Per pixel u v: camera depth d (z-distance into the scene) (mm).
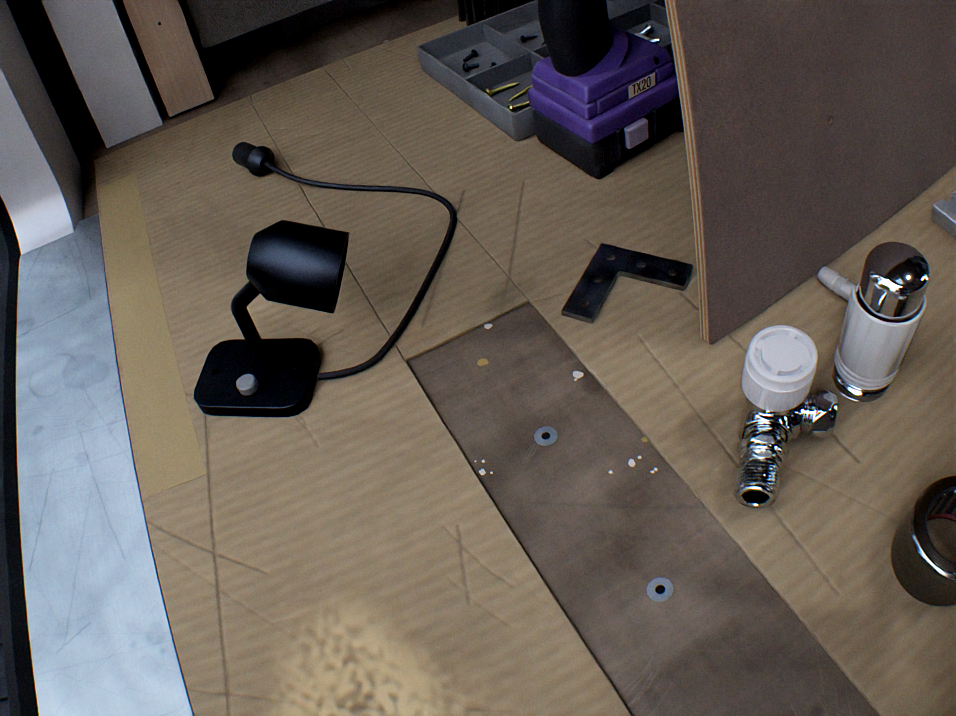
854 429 287
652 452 319
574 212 472
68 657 284
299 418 387
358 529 322
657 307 388
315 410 389
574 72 471
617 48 470
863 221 373
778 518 266
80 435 407
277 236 358
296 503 342
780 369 272
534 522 307
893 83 347
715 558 265
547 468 329
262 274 356
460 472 336
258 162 582
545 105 506
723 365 344
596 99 465
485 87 616
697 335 364
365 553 311
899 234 372
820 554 245
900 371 301
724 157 315
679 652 235
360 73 705
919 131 370
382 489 338
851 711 187
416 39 739
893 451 269
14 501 371
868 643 205
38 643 292
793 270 360
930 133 376
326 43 790
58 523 354
